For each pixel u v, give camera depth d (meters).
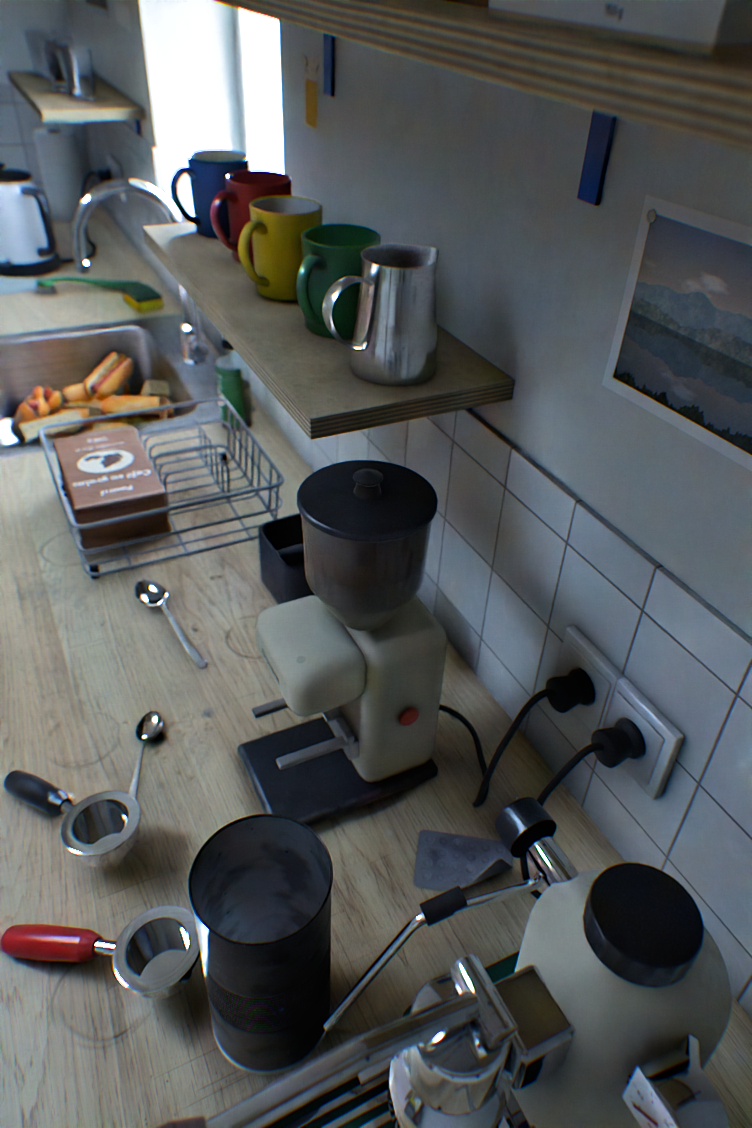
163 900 0.779
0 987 0.714
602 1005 0.463
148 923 0.707
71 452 1.251
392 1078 0.463
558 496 0.781
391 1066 0.467
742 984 0.715
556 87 0.353
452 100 0.802
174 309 1.973
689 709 0.688
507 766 0.919
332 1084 0.387
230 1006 0.609
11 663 1.018
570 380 0.740
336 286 0.732
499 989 0.479
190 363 1.716
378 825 0.852
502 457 0.854
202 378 1.675
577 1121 0.508
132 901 0.778
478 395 0.802
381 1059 0.397
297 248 0.920
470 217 0.821
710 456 0.614
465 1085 0.417
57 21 2.399
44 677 1.002
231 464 1.415
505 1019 0.417
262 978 0.573
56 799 0.814
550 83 0.356
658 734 0.714
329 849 0.828
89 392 1.764
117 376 1.796
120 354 1.895
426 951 0.750
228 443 1.397
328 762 0.889
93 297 2.012
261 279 0.937
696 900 0.743
